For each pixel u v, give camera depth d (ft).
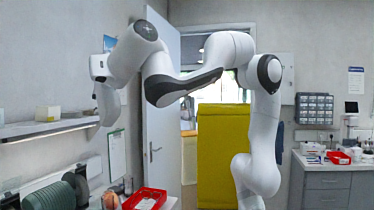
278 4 7.199
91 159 3.994
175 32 7.712
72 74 3.622
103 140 4.576
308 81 7.073
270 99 2.479
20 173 2.530
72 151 3.632
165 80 1.808
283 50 7.258
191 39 16.140
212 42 2.169
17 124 2.288
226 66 2.247
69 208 2.346
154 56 1.900
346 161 5.190
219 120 9.663
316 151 6.223
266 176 2.242
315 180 5.444
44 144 3.001
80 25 3.752
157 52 1.921
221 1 7.751
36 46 2.801
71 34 3.537
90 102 4.145
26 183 2.583
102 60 1.846
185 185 12.675
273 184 2.226
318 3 6.789
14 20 2.373
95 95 2.260
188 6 8.100
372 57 6.326
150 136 5.790
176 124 7.966
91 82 4.162
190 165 12.721
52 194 2.173
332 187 5.310
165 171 6.885
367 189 5.002
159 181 6.392
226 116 9.626
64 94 3.441
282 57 6.832
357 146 5.911
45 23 2.935
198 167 9.833
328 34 6.766
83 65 3.906
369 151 5.926
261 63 2.250
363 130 6.499
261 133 2.474
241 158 2.726
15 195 1.696
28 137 2.220
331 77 6.829
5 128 1.950
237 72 2.665
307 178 5.506
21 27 2.502
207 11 7.915
